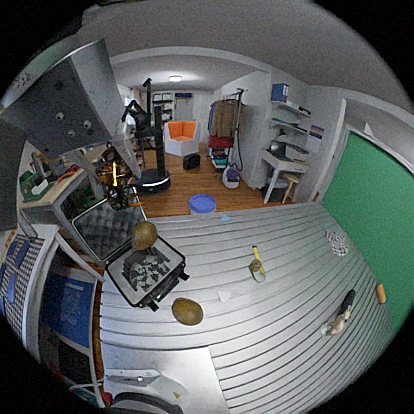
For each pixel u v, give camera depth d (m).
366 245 0.359
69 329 0.286
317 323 0.205
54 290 0.459
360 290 0.227
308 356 0.120
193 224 0.541
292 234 0.539
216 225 0.555
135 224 0.375
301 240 0.496
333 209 0.644
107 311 0.228
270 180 1.874
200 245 0.466
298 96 1.324
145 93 3.327
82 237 0.232
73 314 0.410
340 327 0.121
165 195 1.984
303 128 1.619
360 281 0.262
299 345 0.165
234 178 2.192
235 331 0.240
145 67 1.285
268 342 0.200
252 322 0.257
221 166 2.505
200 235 0.509
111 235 0.308
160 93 3.838
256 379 0.108
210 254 0.438
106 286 0.289
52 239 0.372
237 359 0.170
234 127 2.177
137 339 0.191
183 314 0.222
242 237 0.510
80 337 0.291
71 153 0.095
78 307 0.479
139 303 0.233
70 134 0.055
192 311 0.228
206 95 3.706
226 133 2.293
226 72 1.717
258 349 0.188
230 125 2.151
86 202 1.215
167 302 0.296
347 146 0.452
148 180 1.824
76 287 0.599
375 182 0.300
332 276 0.333
